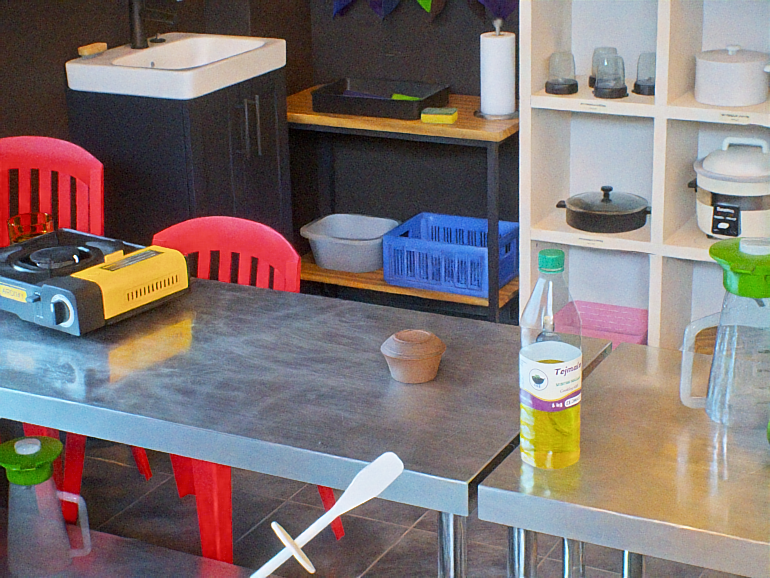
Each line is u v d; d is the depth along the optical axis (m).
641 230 4.438
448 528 2.174
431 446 2.217
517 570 2.141
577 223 4.449
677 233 4.401
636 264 4.716
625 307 4.714
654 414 2.301
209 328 2.703
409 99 4.662
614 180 4.665
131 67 4.074
